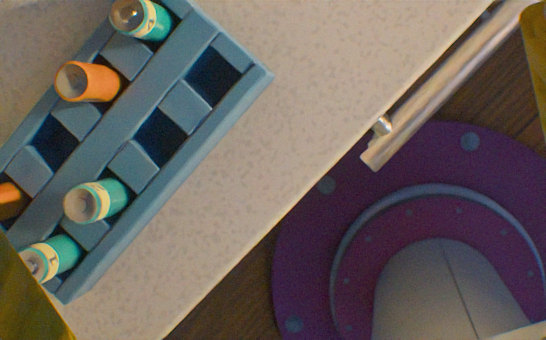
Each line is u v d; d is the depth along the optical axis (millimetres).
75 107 299
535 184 1084
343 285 1041
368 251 1033
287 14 310
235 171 318
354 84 308
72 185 301
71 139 323
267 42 312
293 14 309
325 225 1134
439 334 595
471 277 785
